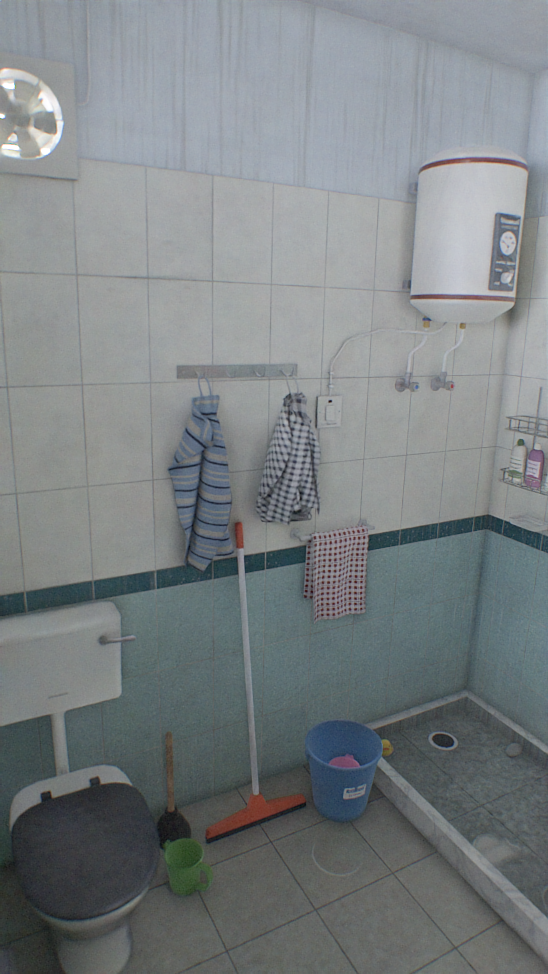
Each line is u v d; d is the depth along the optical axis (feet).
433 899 6.370
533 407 7.996
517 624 8.588
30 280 5.393
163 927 5.996
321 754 7.855
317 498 6.727
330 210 6.579
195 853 6.550
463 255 6.298
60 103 5.123
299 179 6.357
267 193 6.210
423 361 7.652
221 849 6.947
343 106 6.387
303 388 6.946
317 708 8.210
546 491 7.949
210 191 5.940
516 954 5.782
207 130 5.808
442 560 8.648
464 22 6.219
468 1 5.792
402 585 8.398
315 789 7.429
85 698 6.132
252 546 7.128
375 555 8.040
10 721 5.823
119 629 6.146
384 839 7.137
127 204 5.617
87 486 6.069
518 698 8.693
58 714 6.134
